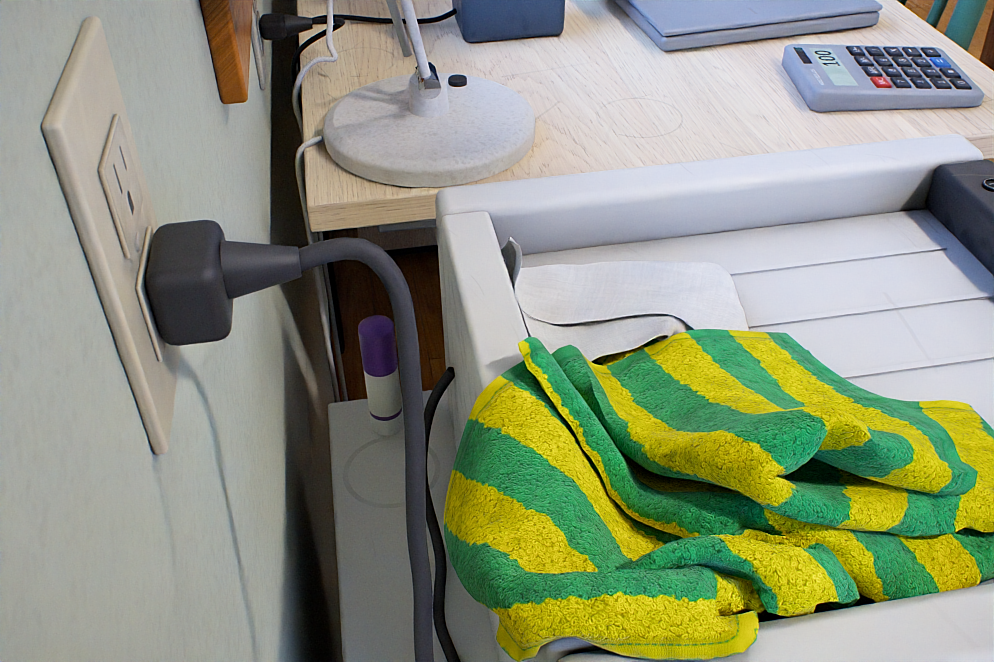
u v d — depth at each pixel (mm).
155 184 354
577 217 599
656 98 827
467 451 442
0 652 171
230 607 398
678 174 610
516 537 380
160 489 304
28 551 190
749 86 842
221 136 552
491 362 473
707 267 562
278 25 836
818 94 791
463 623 590
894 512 387
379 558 629
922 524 391
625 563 383
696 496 397
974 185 597
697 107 813
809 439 368
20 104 218
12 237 202
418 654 360
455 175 715
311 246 304
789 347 515
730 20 899
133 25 350
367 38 940
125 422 273
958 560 396
